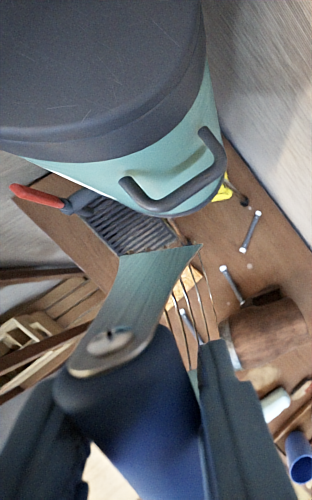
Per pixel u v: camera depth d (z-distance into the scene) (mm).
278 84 233
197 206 318
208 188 295
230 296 489
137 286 86
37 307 787
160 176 193
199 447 70
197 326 474
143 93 114
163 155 169
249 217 493
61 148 120
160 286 85
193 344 473
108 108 109
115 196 222
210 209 472
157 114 130
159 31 111
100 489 1171
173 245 457
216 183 313
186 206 297
